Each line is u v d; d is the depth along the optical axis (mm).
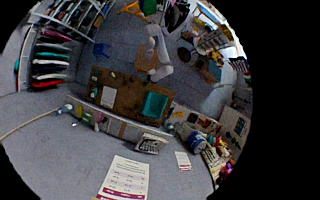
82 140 574
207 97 1460
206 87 1417
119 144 674
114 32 1647
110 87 1151
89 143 575
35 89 918
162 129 1137
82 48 1922
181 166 464
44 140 365
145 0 475
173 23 724
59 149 387
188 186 205
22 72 539
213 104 1421
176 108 1077
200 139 626
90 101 1287
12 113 230
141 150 628
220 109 1335
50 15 341
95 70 1127
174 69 1579
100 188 248
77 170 313
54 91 1185
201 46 666
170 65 474
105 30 1670
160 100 1027
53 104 840
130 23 1494
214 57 809
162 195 205
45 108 689
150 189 276
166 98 993
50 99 905
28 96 650
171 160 557
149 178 373
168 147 751
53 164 253
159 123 1119
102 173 361
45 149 308
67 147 442
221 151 365
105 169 399
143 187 295
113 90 1150
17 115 291
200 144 571
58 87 1425
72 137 554
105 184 286
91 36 1601
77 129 666
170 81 1669
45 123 514
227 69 915
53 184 121
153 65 1087
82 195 157
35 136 329
